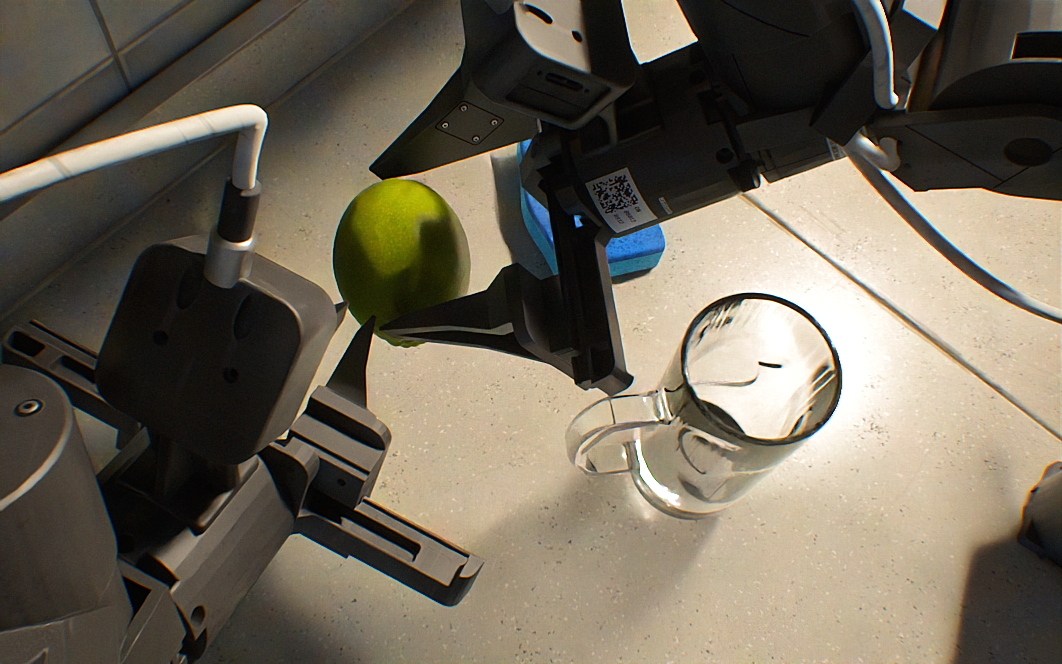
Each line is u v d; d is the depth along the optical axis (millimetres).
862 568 570
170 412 260
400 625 539
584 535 566
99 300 600
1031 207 679
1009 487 597
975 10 309
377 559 330
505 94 312
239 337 255
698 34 329
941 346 632
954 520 586
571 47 308
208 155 644
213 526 291
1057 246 668
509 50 300
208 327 254
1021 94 294
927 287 647
